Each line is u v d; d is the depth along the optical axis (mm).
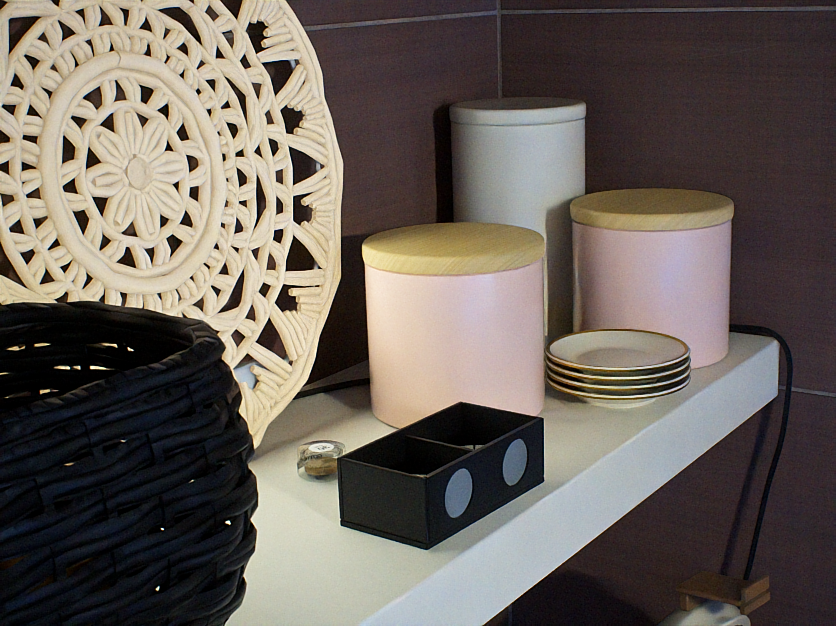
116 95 800
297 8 928
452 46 1094
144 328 589
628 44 1085
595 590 1227
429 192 1091
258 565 684
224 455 536
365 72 1001
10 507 449
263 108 856
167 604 512
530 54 1138
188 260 793
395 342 863
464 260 833
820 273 1038
